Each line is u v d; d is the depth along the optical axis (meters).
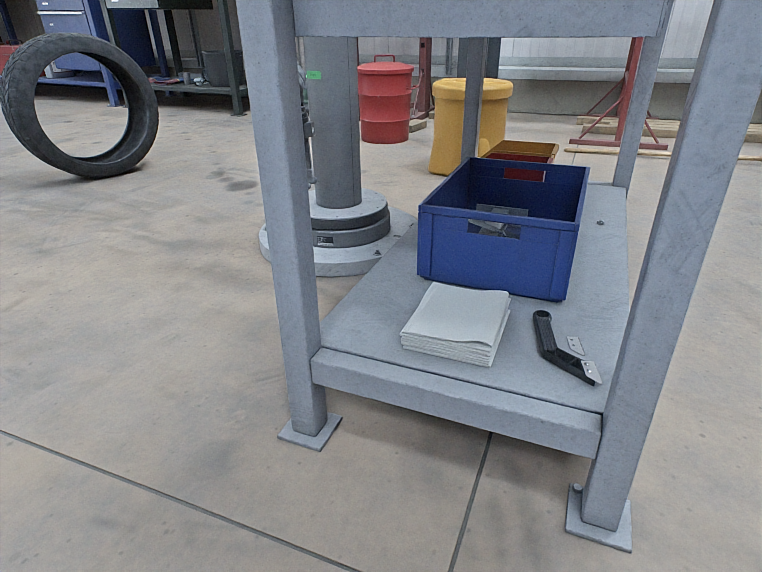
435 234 1.011
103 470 0.870
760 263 1.527
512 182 1.290
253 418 0.970
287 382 0.873
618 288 1.033
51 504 0.809
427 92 3.602
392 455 0.885
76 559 0.728
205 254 1.634
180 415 0.980
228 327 1.252
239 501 0.807
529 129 3.266
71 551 0.738
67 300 1.381
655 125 3.087
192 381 1.070
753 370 1.082
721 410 0.977
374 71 2.759
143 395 1.033
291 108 0.660
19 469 0.872
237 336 1.217
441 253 1.025
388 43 4.116
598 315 0.944
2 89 2.089
